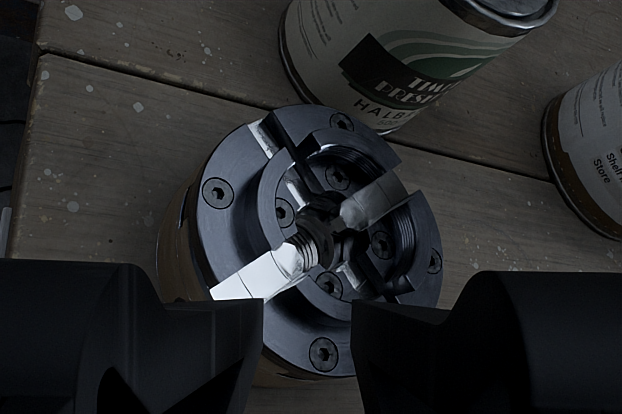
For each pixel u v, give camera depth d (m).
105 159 0.231
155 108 0.250
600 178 0.349
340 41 0.258
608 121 0.340
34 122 0.224
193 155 0.251
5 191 0.994
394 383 0.097
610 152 0.340
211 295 0.185
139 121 0.244
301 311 0.188
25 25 0.882
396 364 0.083
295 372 0.188
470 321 0.056
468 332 0.056
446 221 0.313
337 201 0.219
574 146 0.358
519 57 0.401
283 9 0.307
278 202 0.200
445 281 0.299
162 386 0.062
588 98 0.358
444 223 0.312
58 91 0.231
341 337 0.194
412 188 0.309
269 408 0.230
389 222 0.221
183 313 0.075
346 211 0.223
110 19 0.254
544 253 0.345
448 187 0.323
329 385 0.246
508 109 0.375
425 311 0.088
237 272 0.192
